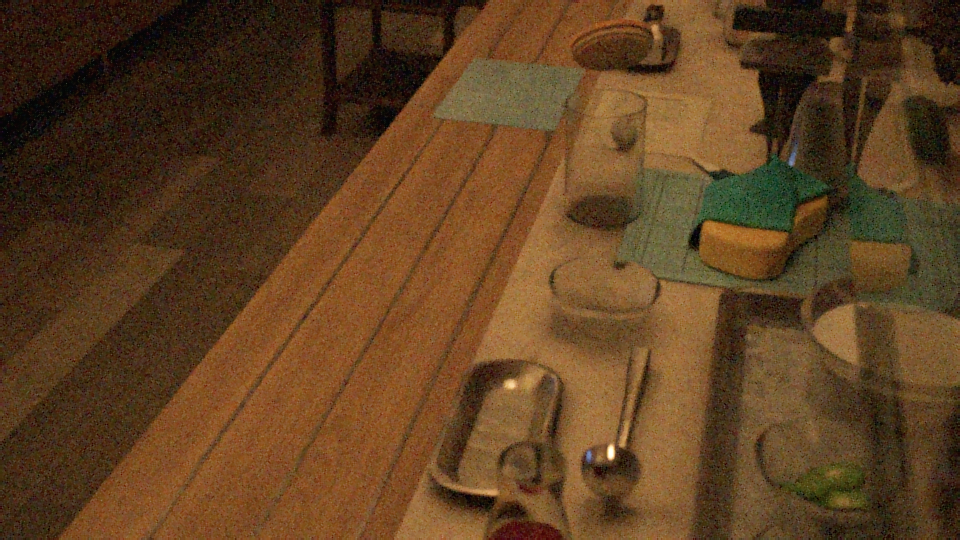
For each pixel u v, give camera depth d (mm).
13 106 3738
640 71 2017
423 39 4734
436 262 1534
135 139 3826
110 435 2506
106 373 2699
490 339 1287
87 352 2771
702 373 1239
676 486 1082
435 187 1726
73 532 1090
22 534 2247
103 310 2930
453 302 1449
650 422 1164
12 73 3712
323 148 3798
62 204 3419
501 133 1903
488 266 1525
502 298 1362
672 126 1809
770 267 1392
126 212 3385
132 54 4505
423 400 1271
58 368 2714
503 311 1337
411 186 1728
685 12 2303
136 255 3171
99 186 3525
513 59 2204
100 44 4180
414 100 2018
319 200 3476
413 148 1845
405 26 4869
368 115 4043
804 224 1462
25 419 2549
